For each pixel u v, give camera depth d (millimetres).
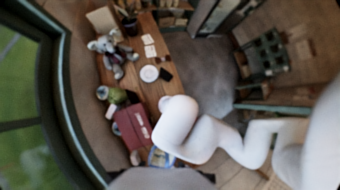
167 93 479
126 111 313
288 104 523
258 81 1540
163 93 474
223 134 160
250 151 127
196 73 1520
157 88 468
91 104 283
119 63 396
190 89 1474
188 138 199
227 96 1674
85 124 213
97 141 237
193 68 1513
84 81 267
